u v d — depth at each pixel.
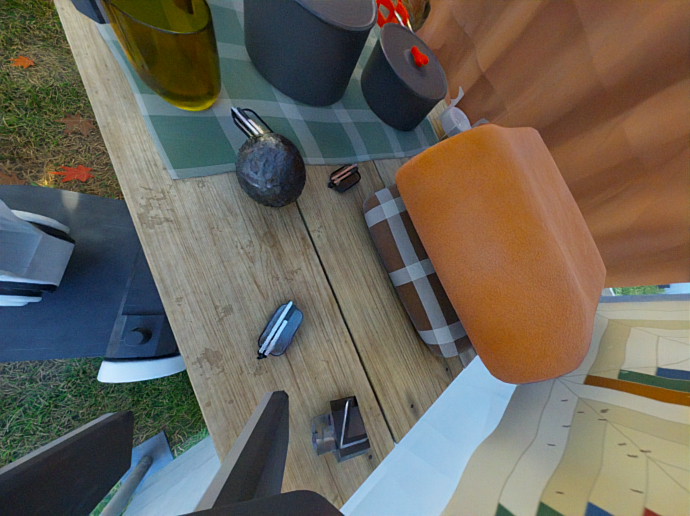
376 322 0.279
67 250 0.487
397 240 0.278
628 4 0.318
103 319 0.557
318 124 0.315
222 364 0.195
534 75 0.422
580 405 0.242
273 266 0.237
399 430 0.257
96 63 0.208
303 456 0.207
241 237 0.230
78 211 0.586
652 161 0.337
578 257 0.266
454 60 0.530
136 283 0.588
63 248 0.476
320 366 0.234
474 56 0.482
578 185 0.410
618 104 0.352
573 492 0.178
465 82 0.500
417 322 0.282
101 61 0.210
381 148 0.366
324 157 0.305
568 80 0.374
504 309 0.187
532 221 0.192
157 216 0.200
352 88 0.370
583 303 0.194
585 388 0.255
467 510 0.198
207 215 0.220
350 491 0.218
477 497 0.202
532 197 0.199
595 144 0.376
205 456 0.592
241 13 0.301
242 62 0.282
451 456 0.324
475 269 0.192
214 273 0.210
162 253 0.195
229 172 0.241
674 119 0.305
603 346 0.307
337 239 0.283
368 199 0.287
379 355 0.270
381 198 0.281
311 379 0.227
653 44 0.299
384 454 0.243
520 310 0.185
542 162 0.289
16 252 0.393
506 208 0.191
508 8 0.425
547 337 0.180
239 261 0.223
